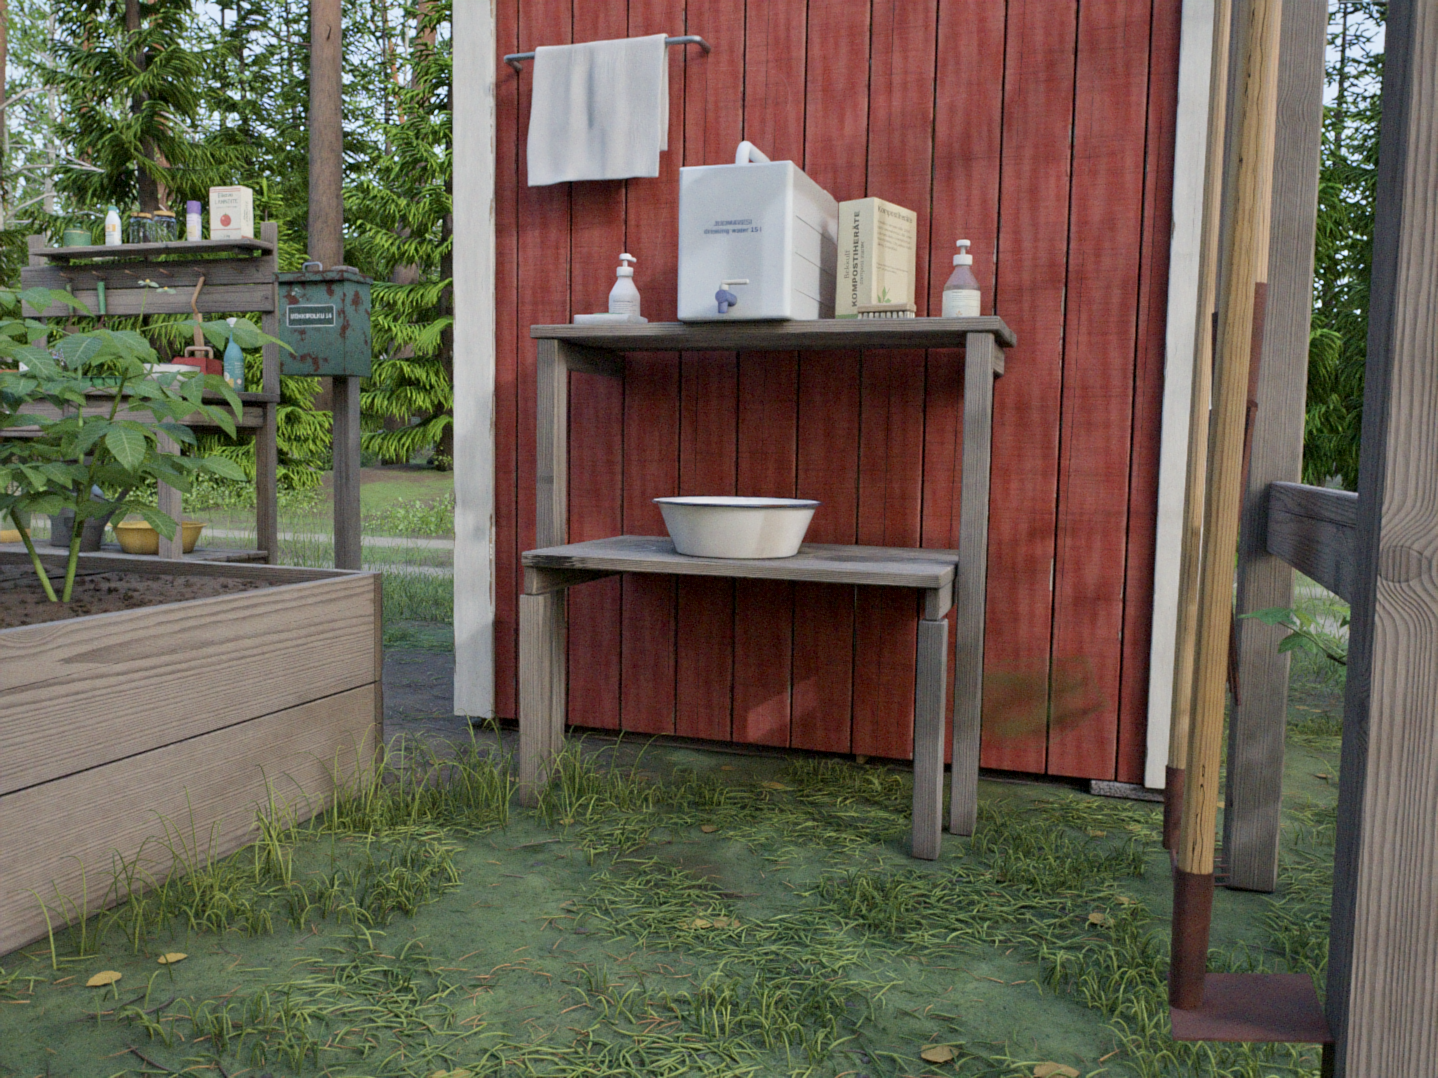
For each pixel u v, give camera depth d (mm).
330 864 1774
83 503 1774
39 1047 1237
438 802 2047
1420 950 857
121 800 1602
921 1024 1315
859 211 2066
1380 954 865
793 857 1833
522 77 2483
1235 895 1724
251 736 1840
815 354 2321
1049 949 1525
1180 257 2072
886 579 1822
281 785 1912
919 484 2273
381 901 1609
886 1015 1334
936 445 2256
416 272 15312
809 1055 1215
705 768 2345
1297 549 1400
